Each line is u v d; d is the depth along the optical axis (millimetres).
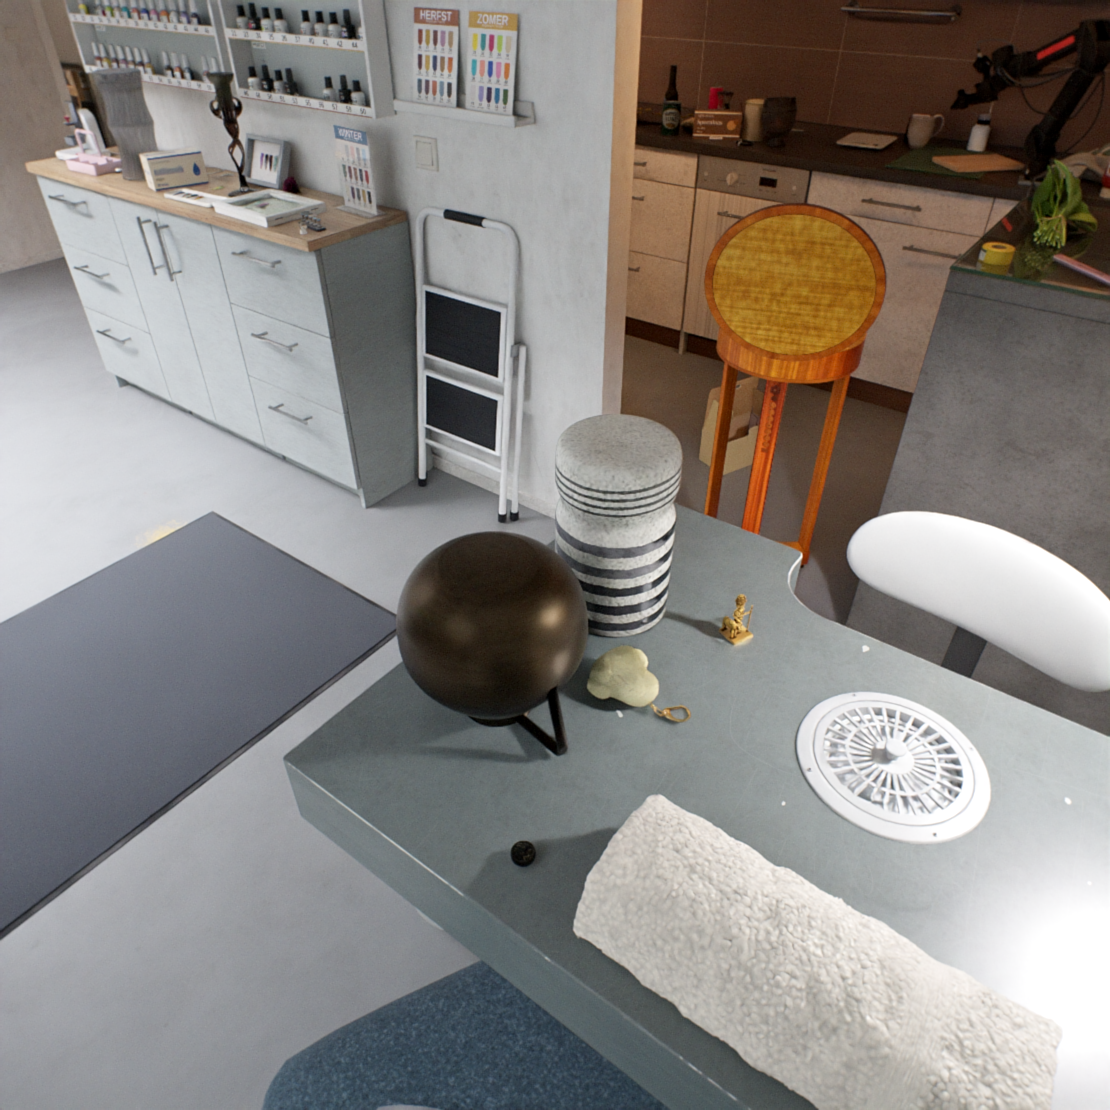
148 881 1609
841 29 3128
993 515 1757
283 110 2444
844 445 2966
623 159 1918
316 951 1499
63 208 2832
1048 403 1583
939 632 1979
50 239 4593
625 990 672
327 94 2228
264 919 1548
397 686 942
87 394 3292
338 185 2460
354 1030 918
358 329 2342
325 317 2238
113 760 1836
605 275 2043
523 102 1929
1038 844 779
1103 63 2302
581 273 2083
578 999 696
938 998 585
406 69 2099
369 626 2189
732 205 3108
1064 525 1678
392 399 2558
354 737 882
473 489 2734
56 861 1638
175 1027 1396
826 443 2152
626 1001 665
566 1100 848
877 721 909
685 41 3496
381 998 1433
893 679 950
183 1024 1399
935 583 1159
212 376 2781
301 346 2375
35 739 1884
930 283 2822
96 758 1841
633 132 1911
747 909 638
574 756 862
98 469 2836
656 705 919
